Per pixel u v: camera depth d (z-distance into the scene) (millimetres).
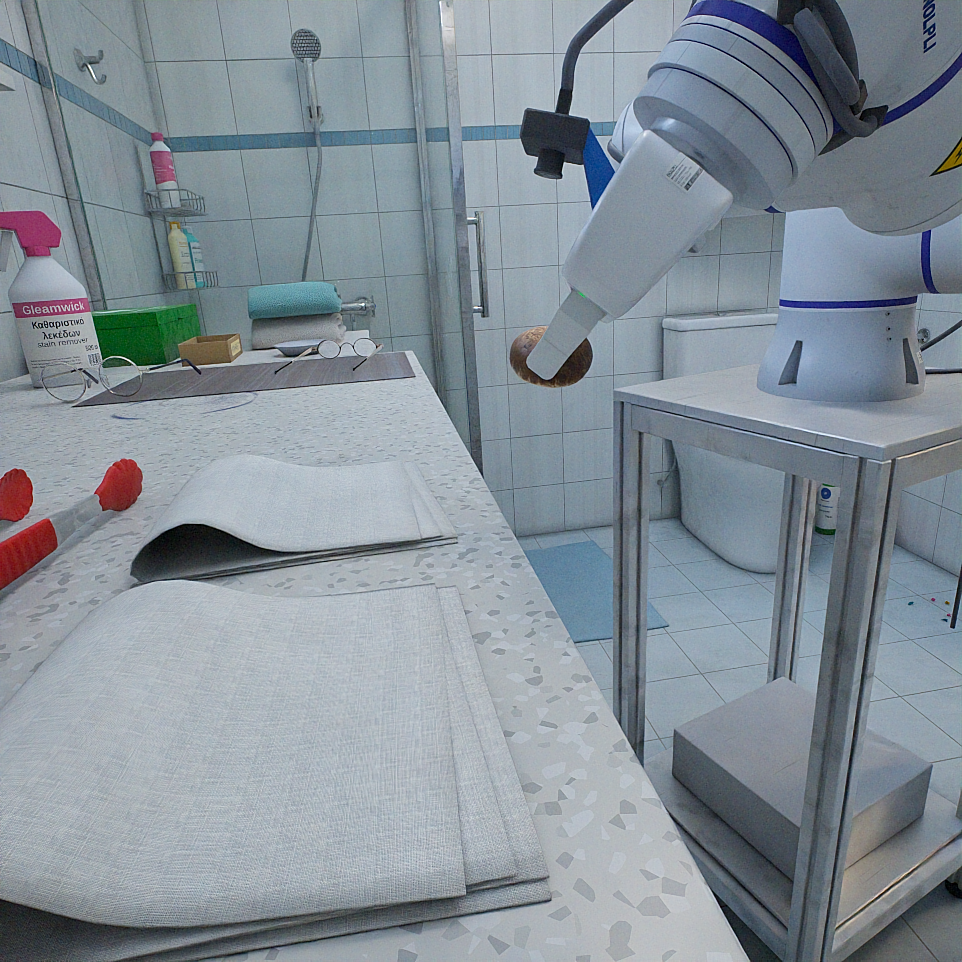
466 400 1588
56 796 150
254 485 375
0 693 228
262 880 145
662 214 284
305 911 137
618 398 964
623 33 2110
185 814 161
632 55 2134
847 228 764
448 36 1337
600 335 2398
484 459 2468
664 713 1553
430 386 748
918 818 1050
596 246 288
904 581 2073
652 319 2413
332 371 895
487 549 317
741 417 772
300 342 1152
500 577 289
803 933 860
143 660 203
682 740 1122
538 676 219
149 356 1094
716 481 2185
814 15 300
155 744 178
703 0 329
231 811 164
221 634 225
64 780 155
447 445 502
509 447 2470
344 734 190
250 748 185
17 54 1175
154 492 435
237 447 536
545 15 2058
